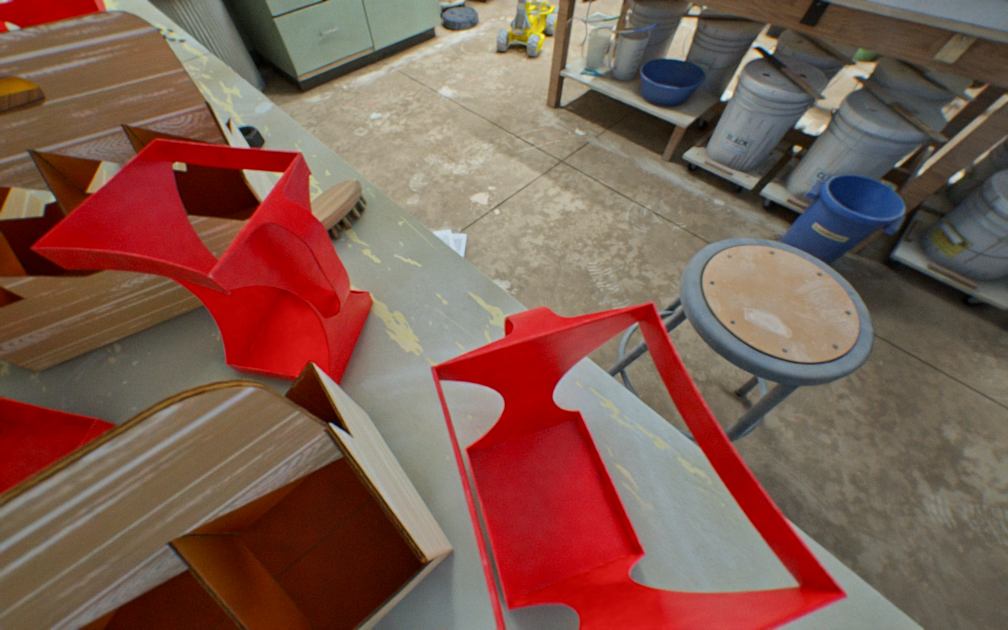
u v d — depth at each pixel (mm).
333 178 500
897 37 1135
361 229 445
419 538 174
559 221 1712
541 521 269
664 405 1225
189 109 312
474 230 1696
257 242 209
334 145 2099
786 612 106
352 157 2032
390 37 2552
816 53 1580
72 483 92
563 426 306
